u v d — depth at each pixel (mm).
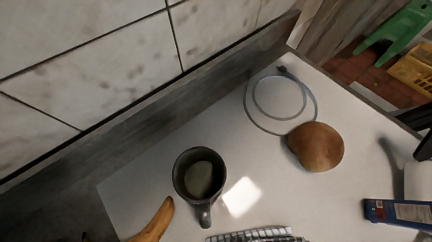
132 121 268
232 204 276
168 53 245
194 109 363
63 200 282
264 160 309
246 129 337
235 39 330
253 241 214
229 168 302
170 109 316
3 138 182
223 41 309
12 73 147
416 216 200
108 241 256
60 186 269
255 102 359
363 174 297
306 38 627
